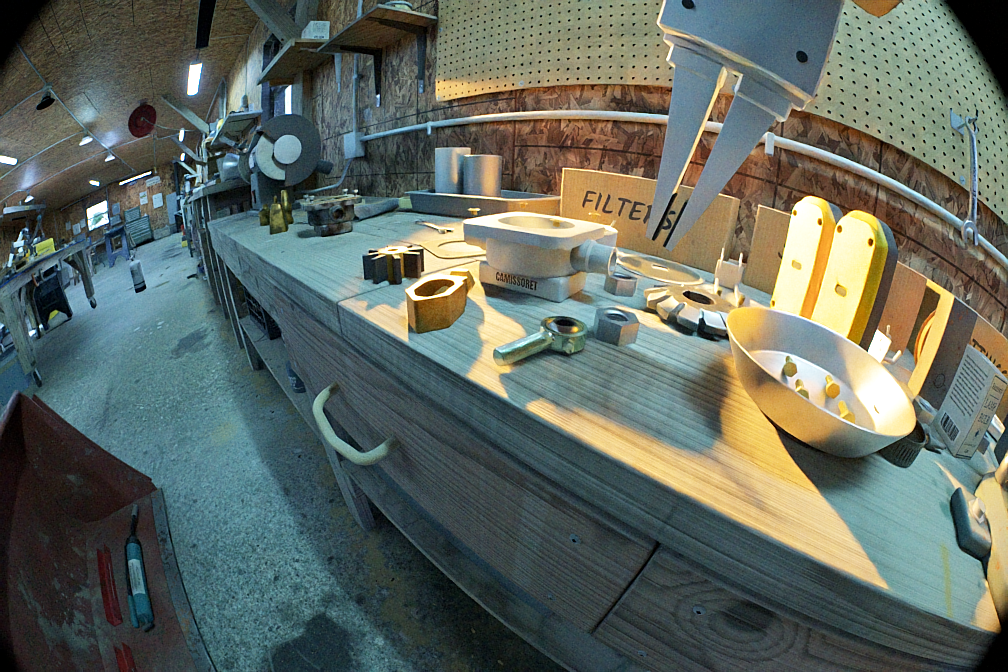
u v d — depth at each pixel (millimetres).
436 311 247
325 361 380
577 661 403
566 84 613
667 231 468
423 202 762
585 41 535
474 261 420
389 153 1124
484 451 216
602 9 472
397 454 323
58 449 489
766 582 109
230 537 797
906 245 294
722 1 79
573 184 537
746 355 155
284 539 838
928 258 261
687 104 136
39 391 1108
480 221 308
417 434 274
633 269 415
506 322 270
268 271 467
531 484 196
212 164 2339
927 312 231
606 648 418
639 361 226
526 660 616
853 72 223
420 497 327
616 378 207
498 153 835
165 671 354
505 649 641
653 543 154
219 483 963
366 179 1277
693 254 455
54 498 455
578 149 692
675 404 185
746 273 408
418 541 595
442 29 731
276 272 431
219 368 1585
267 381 1512
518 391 194
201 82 2527
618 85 565
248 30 1767
